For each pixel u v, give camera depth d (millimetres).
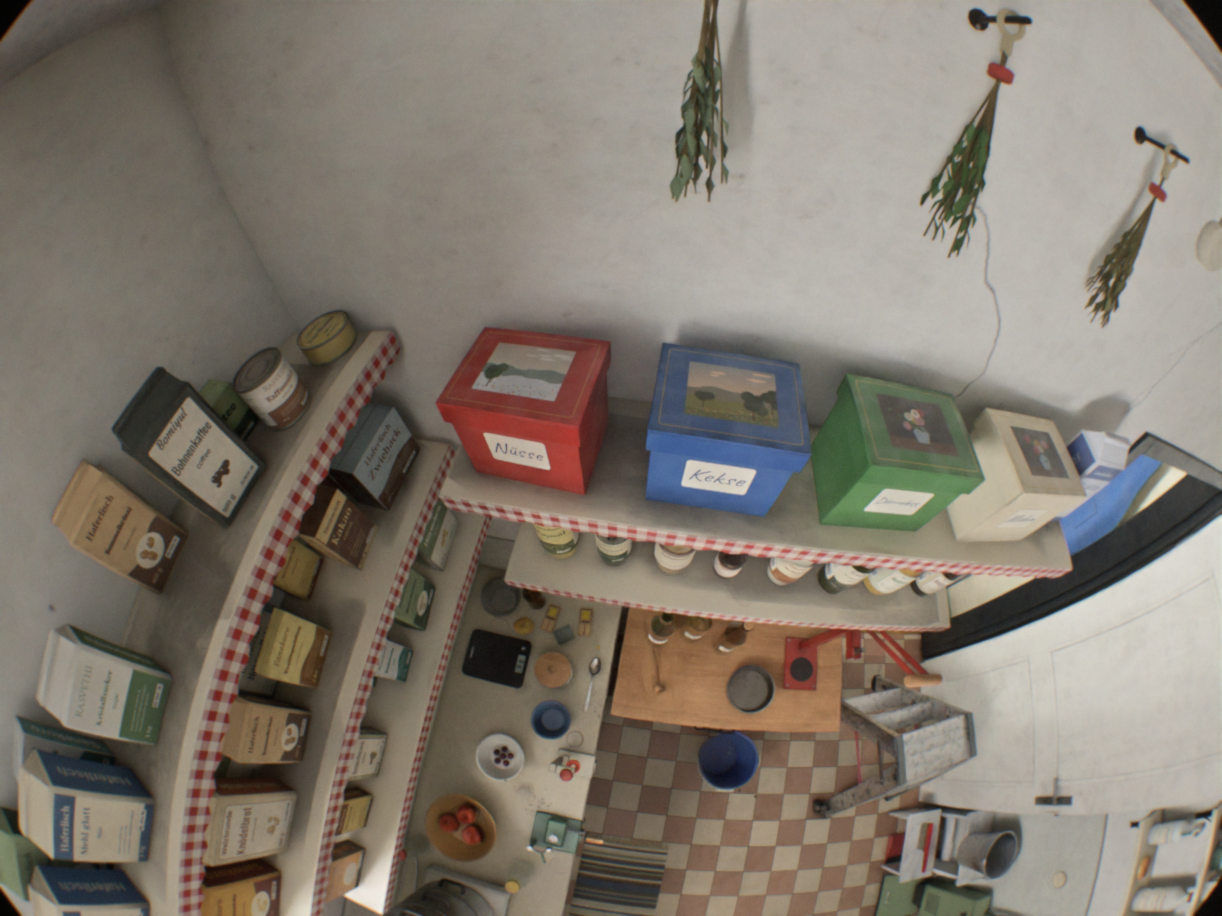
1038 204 220
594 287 451
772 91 240
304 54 216
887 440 373
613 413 584
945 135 216
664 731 1869
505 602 1412
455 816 970
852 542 463
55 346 173
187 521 362
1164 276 170
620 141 306
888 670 1934
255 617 333
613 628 1361
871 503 422
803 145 273
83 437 229
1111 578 790
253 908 230
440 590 884
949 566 448
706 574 814
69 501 192
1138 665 541
